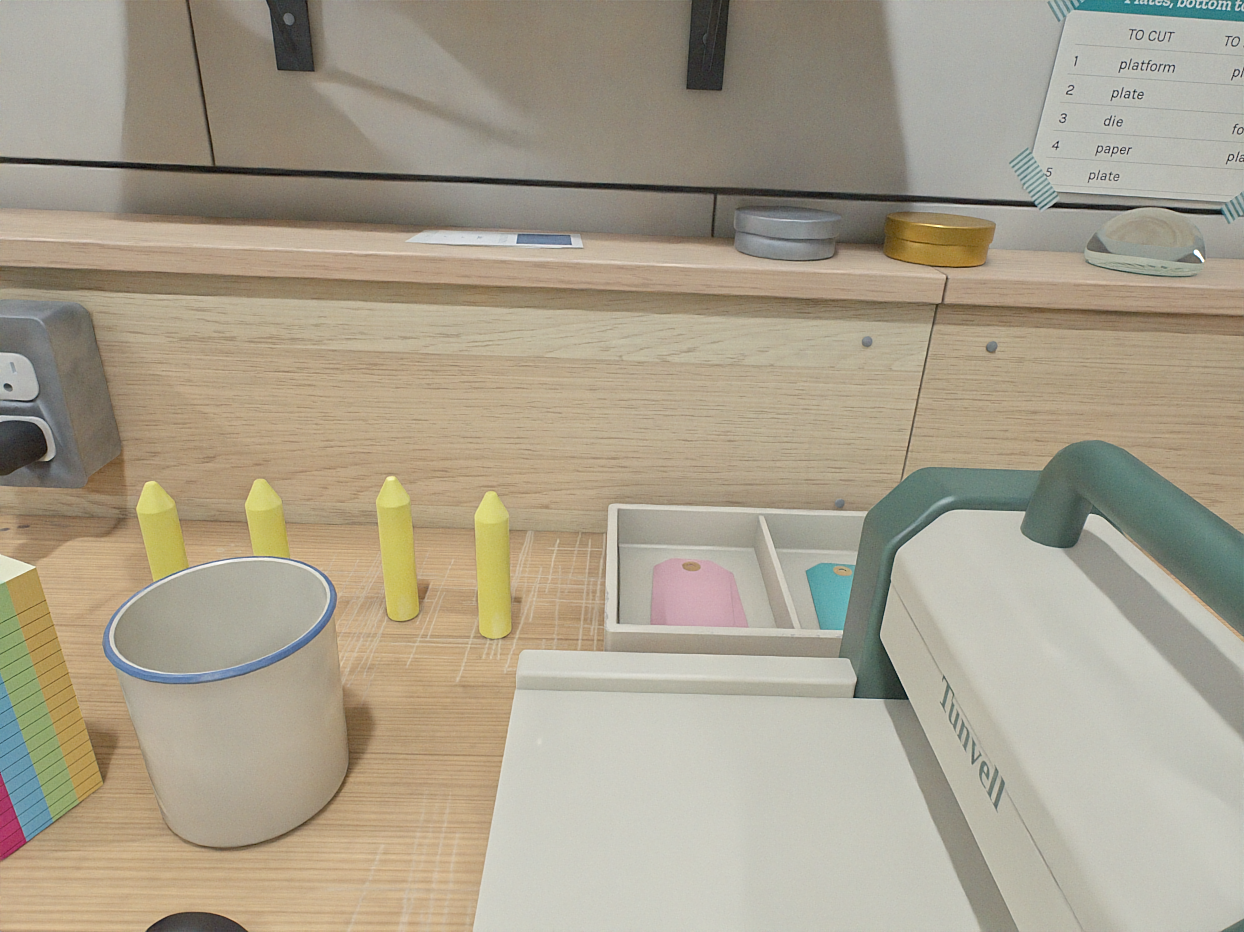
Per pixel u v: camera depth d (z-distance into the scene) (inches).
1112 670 8.34
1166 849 6.61
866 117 21.75
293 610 14.34
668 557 21.03
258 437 21.19
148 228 20.45
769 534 20.27
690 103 21.57
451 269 19.11
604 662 13.00
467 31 20.80
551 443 21.35
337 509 22.10
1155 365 20.61
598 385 20.68
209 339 20.08
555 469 21.66
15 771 12.39
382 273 19.13
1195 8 20.68
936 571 10.86
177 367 20.37
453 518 22.26
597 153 22.06
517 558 21.12
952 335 20.23
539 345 20.23
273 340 20.10
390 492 17.19
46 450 19.18
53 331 18.41
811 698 12.90
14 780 12.40
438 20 20.69
